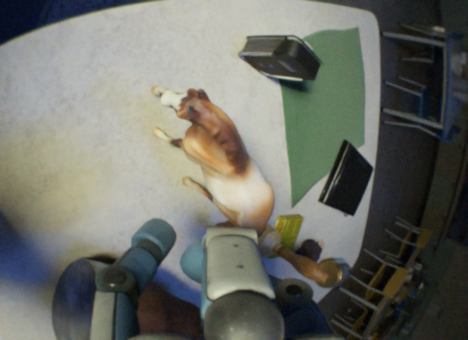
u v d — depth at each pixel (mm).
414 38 1656
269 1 358
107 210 304
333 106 526
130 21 254
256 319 64
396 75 2293
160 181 341
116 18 243
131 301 128
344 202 626
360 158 615
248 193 260
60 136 246
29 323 254
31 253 249
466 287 4336
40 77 213
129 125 294
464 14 2842
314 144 518
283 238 520
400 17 2137
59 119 240
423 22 2721
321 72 473
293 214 541
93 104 260
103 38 243
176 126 333
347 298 3290
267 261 539
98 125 271
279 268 577
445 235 4705
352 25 505
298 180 517
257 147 428
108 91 267
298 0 391
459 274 4496
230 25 333
